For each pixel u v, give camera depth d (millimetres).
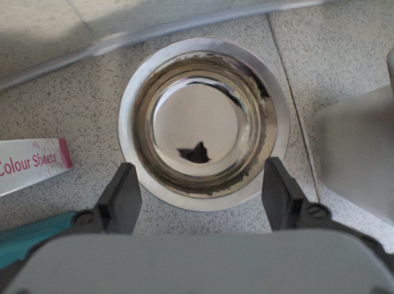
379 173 166
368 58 279
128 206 113
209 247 56
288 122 195
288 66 264
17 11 132
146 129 235
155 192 184
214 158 252
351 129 192
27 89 229
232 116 252
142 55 243
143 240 59
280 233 59
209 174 246
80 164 239
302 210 85
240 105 249
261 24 258
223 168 248
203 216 258
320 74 270
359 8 275
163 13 209
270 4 247
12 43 164
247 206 264
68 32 183
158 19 218
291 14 263
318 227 76
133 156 184
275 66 262
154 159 234
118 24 202
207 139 250
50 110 233
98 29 197
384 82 284
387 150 153
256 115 239
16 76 216
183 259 53
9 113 227
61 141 223
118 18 191
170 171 238
